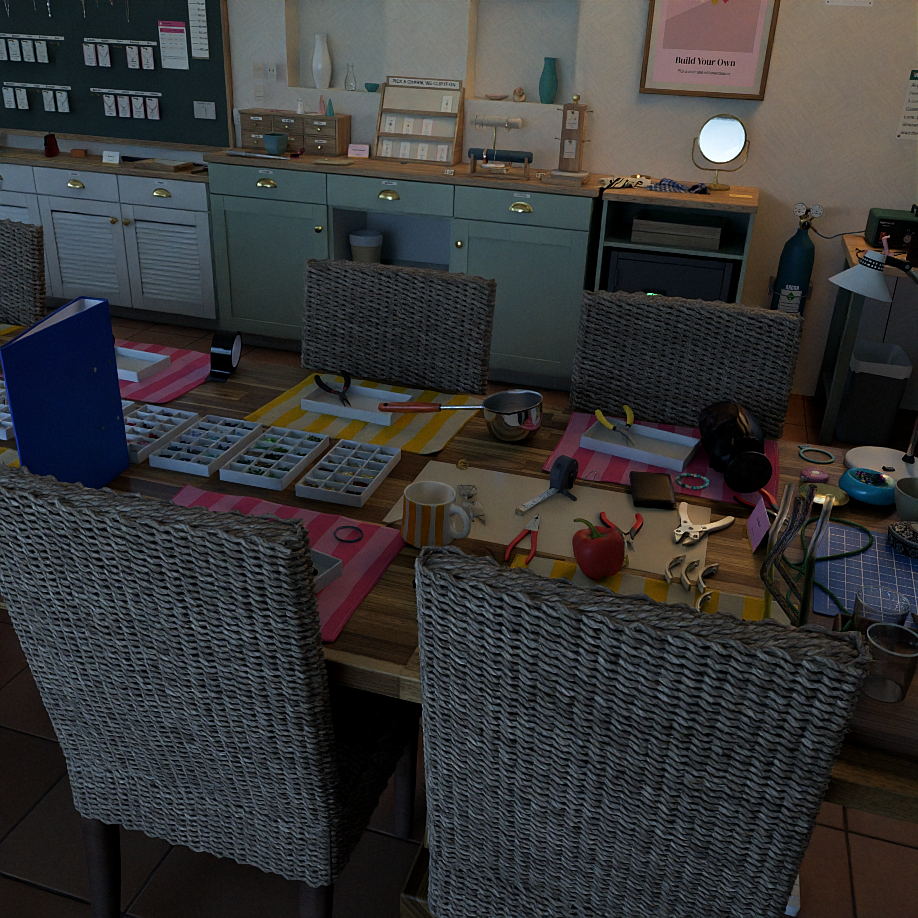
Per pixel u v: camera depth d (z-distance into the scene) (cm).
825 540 154.9
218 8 433.1
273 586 105.6
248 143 441.6
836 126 379.4
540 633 95.7
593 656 93.6
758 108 385.2
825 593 140.2
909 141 373.8
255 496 161.5
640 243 379.1
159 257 465.1
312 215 415.9
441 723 109.8
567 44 409.8
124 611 113.7
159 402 196.9
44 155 477.4
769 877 105.5
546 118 411.9
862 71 368.7
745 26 373.2
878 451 184.6
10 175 470.8
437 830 123.6
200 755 129.2
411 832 189.1
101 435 159.6
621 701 95.8
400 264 448.9
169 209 451.6
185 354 225.4
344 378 205.3
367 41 435.1
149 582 109.8
